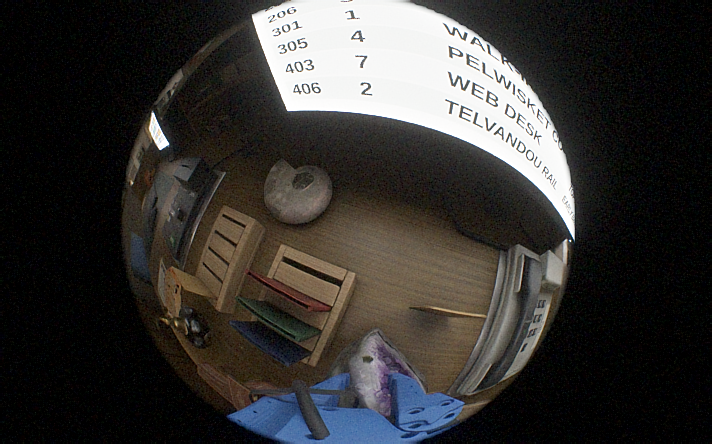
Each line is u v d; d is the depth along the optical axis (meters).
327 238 0.226
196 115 0.366
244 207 0.265
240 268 0.204
